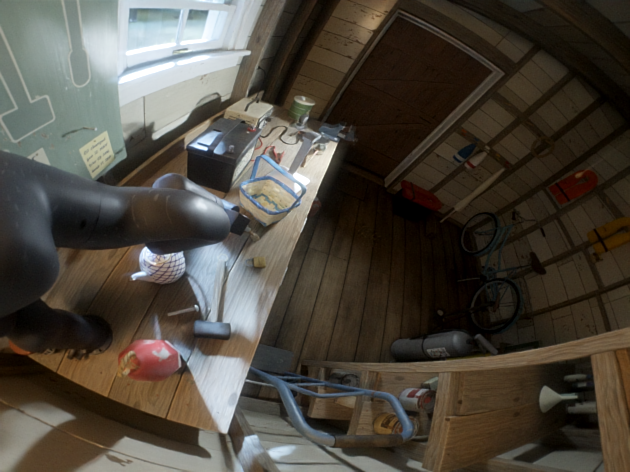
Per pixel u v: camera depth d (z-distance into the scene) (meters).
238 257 0.720
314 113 2.184
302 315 1.570
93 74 0.264
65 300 0.424
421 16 1.071
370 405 0.683
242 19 0.650
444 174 2.507
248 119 0.970
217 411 0.440
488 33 1.066
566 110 1.354
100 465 0.174
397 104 2.052
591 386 0.531
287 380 1.222
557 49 0.755
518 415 0.443
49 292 0.405
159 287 0.571
